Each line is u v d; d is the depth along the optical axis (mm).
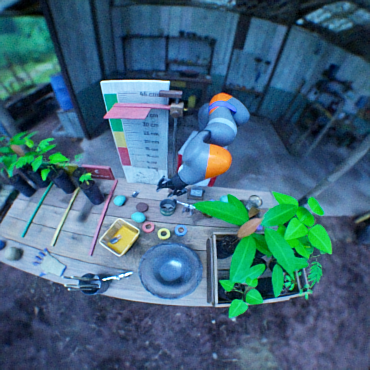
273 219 472
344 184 2389
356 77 2202
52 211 827
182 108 534
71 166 919
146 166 882
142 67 2728
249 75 2716
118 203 872
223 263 732
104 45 2036
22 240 678
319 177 2417
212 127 610
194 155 537
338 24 2481
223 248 617
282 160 2579
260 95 2903
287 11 1852
